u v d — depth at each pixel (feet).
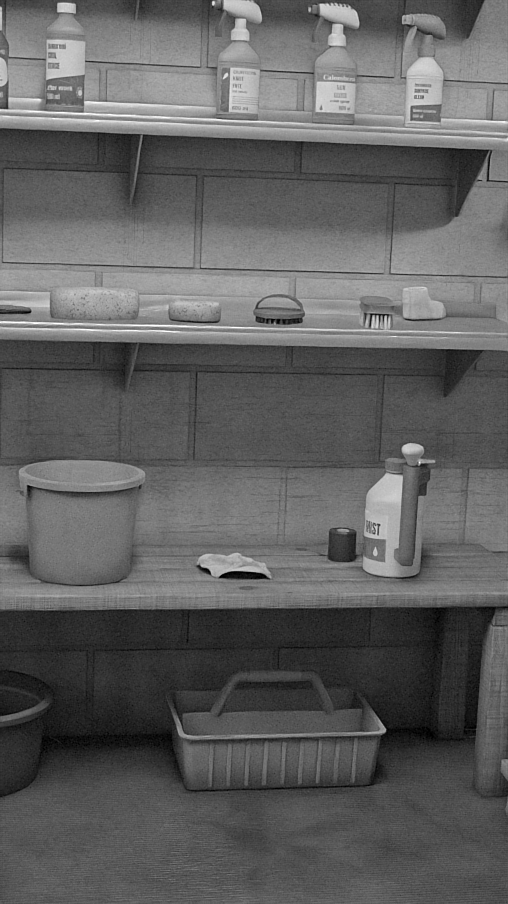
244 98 9.583
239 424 10.523
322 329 9.485
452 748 10.781
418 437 10.757
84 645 10.648
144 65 9.978
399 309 10.537
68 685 10.671
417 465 9.913
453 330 9.708
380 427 10.710
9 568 9.763
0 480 10.319
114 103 9.958
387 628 10.989
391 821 9.525
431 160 10.400
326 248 10.394
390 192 10.408
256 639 10.837
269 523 10.694
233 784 9.881
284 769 9.904
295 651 10.904
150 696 10.785
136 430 10.410
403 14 10.196
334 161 10.290
